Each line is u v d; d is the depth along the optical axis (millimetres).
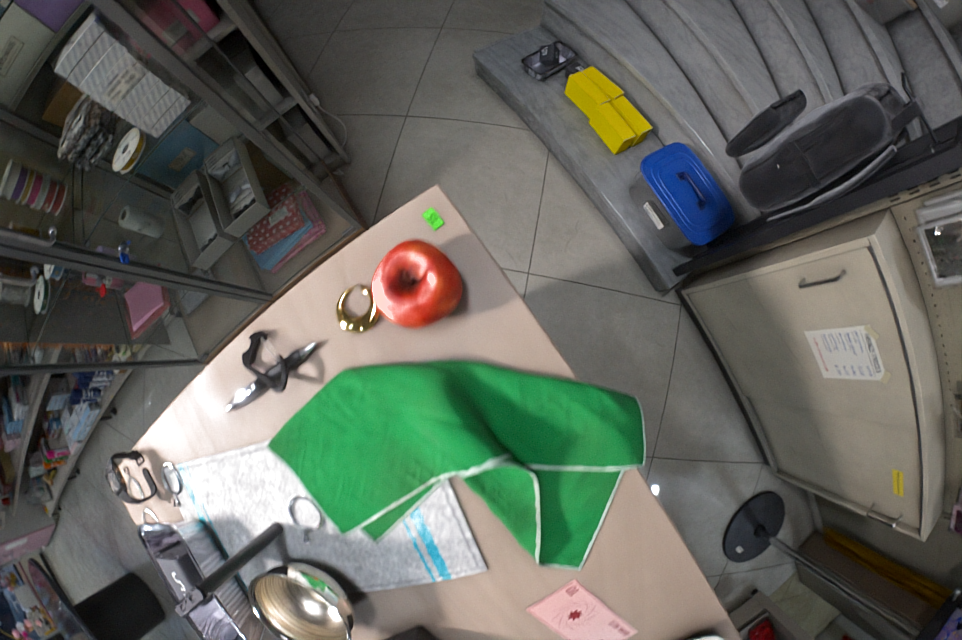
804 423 812
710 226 906
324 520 297
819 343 616
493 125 1242
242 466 299
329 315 309
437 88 1251
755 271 721
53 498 988
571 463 300
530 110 1097
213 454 302
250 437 304
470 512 301
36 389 644
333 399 294
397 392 283
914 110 185
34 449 991
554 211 1226
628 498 301
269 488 299
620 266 1218
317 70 1262
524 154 1236
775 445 1031
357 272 310
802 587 1143
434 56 1260
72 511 1151
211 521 296
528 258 1219
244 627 250
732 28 715
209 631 246
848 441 629
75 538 1137
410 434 295
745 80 704
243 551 228
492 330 308
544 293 1214
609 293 1214
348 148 1240
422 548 296
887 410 452
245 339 308
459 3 1278
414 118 1245
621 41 915
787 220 535
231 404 291
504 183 1231
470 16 1273
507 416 302
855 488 635
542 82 1102
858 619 623
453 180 1232
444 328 308
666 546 298
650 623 293
